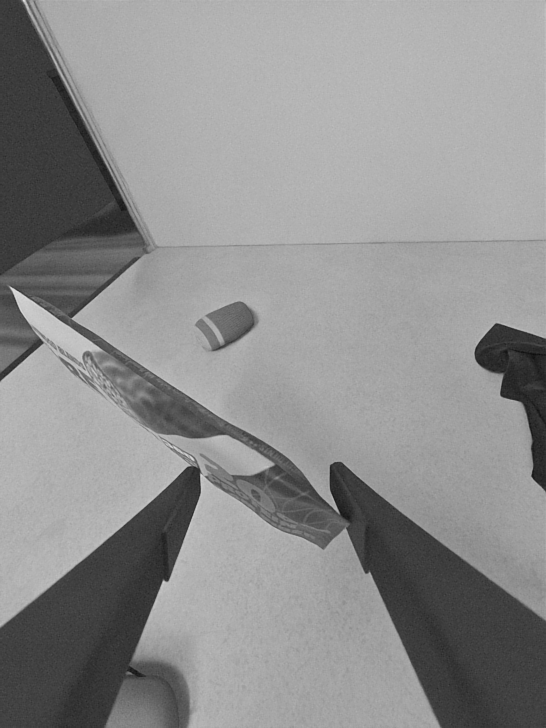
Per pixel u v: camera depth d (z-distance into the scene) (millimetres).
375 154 516
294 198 617
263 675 225
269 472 85
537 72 391
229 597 262
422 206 552
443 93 434
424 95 442
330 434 350
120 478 362
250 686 222
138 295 668
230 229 721
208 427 94
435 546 58
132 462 374
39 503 359
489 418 328
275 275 617
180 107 559
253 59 474
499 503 272
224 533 298
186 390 442
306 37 437
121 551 58
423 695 204
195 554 290
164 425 104
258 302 562
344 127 502
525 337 391
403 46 413
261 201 644
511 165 469
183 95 543
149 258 796
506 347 368
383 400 368
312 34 432
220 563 281
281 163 575
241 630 245
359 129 497
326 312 504
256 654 234
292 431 362
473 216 537
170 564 68
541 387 334
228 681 226
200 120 564
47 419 455
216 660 235
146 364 499
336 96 475
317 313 507
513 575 237
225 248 750
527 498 270
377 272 556
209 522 308
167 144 618
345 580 255
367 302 502
